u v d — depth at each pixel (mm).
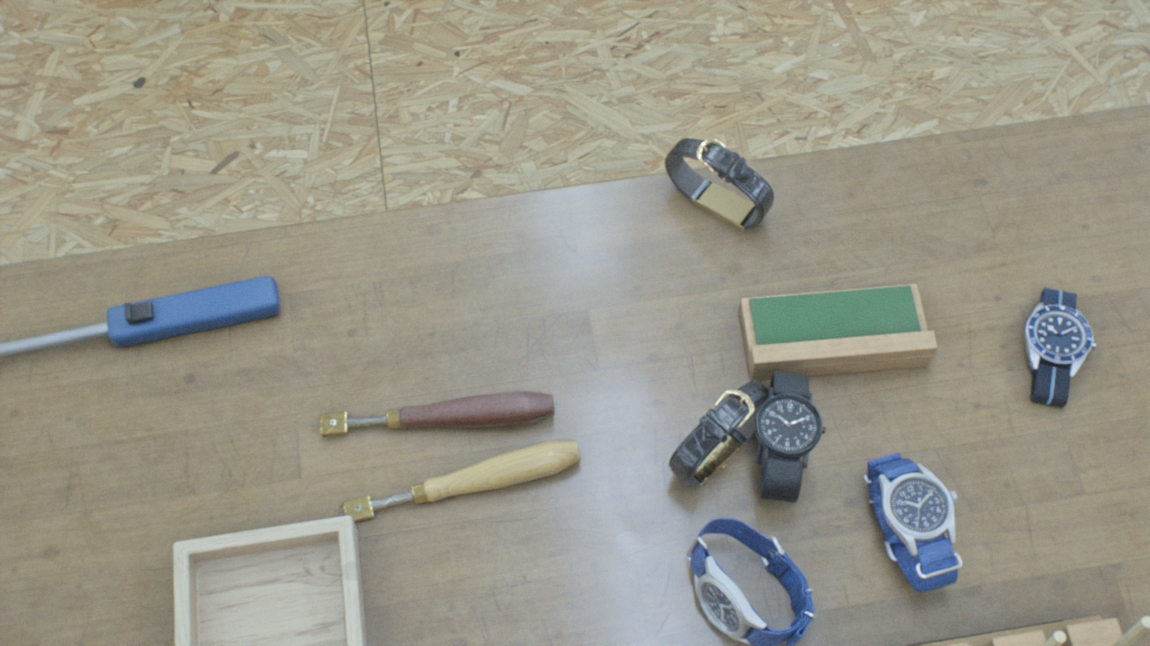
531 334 840
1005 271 857
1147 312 842
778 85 1983
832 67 1997
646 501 788
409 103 1976
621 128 1951
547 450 782
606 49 2018
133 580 769
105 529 784
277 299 838
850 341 806
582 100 1975
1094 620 740
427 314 847
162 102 1983
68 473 800
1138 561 767
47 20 2058
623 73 1997
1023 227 872
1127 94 1968
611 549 774
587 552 774
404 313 848
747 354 823
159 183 1916
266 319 847
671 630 752
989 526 778
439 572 769
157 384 827
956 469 794
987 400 815
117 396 823
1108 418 808
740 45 2019
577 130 1950
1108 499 785
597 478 795
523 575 768
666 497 789
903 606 757
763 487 752
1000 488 789
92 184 1917
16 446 809
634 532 779
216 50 2027
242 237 875
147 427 814
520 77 1996
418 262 865
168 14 2061
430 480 783
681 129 1949
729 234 872
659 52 2015
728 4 2056
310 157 1934
